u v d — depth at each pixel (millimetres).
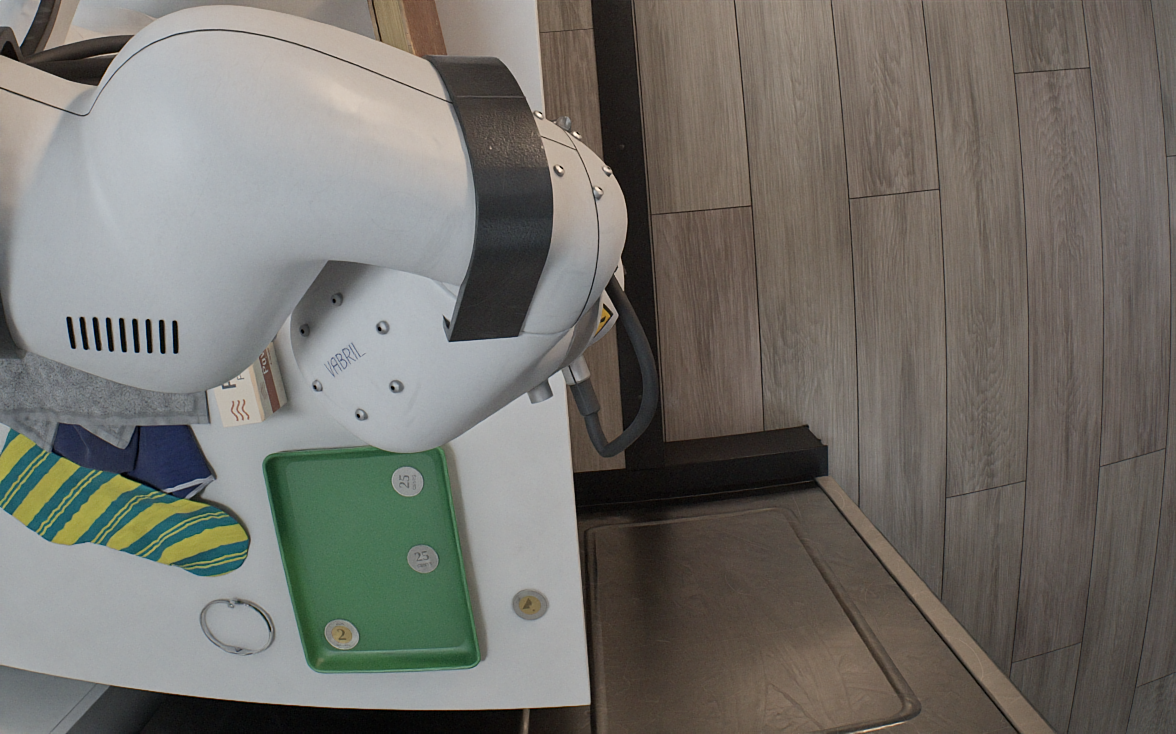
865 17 1738
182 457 684
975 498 1683
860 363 1702
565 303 298
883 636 920
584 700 685
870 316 1707
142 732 767
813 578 1112
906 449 1691
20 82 236
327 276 311
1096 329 1699
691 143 1728
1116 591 1662
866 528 1248
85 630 690
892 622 949
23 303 226
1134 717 1639
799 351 1705
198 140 228
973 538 1678
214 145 229
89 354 246
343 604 687
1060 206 1714
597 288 307
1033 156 1720
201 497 697
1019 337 1700
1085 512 1676
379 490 693
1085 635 1657
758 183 1723
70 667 688
